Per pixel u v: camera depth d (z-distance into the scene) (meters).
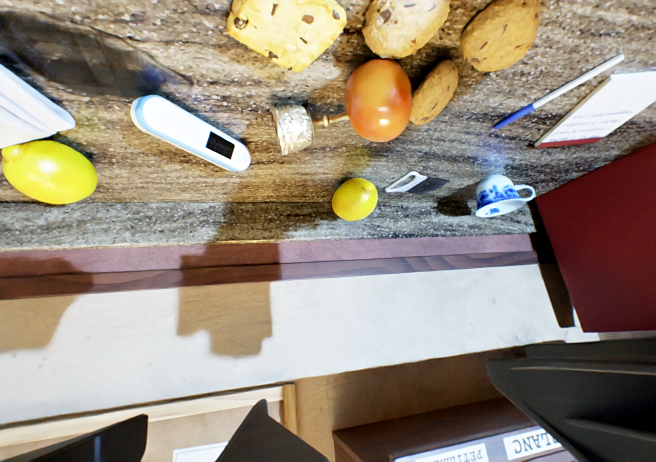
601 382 0.125
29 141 0.355
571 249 0.691
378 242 0.680
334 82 0.345
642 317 0.574
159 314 0.533
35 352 0.475
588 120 0.459
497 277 0.725
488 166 0.582
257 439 0.071
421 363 0.612
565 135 0.493
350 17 0.276
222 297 0.566
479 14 0.281
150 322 0.525
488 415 0.513
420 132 0.454
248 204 0.612
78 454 0.086
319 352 0.573
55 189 0.367
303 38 0.268
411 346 0.619
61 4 0.240
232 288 0.576
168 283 0.547
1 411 0.443
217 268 0.575
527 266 0.758
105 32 0.264
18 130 0.309
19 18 0.246
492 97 0.398
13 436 0.420
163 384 0.500
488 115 0.433
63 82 0.307
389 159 0.518
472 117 0.434
